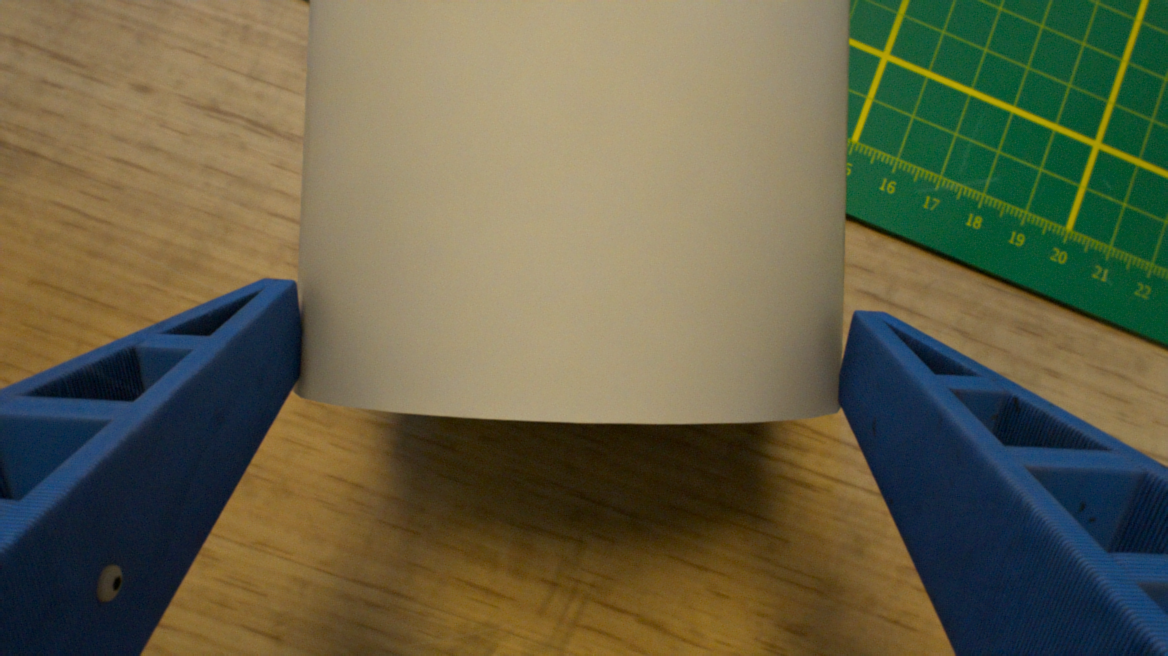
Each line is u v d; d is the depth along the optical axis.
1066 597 0.055
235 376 0.081
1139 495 0.067
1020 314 0.168
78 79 0.160
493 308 0.083
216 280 0.159
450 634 0.157
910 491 0.080
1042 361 0.168
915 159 0.167
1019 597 0.060
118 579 0.060
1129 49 0.171
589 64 0.083
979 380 0.081
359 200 0.091
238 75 0.162
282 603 0.156
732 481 0.163
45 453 0.066
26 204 0.158
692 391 0.084
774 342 0.090
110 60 0.160
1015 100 0.169
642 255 0.083
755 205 0.088
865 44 0.168
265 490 0.157
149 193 0.159
